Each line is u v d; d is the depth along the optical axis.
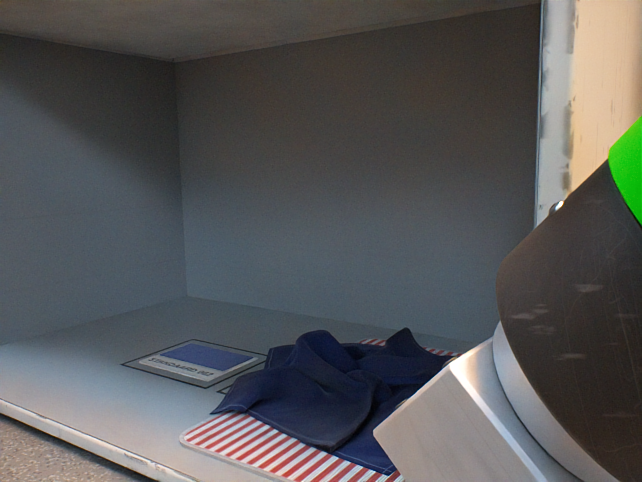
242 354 0.681
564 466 0.175
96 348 0.714
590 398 0.148
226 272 0.931
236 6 0.617
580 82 0.252
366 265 0.782
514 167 0.656
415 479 0.202
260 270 0.890
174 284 0.965
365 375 0.503
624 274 0.141
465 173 0.689
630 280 0.139
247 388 0.526
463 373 0.183
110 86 0.840
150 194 0.912
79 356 0.685
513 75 0.644
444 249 0.716
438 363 0.580
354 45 0.750
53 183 0.777
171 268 0.958
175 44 0.805
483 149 0.673
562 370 0.153
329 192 0.801
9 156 0.727
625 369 0.141
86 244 0.824
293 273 0.854
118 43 0.792
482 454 0.181
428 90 0.701
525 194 0.653
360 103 0.756
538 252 0.171
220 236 0.928
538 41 0.625
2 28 0.694
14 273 0.741
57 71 0.772
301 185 0.826
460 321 0.716
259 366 0.639
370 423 0.483
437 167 0.708
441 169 0.705
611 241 0.146
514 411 0.183
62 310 0.800
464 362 0.187
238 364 0.642
